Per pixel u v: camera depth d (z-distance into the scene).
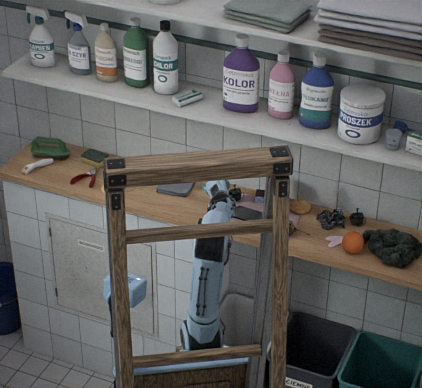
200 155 2.426
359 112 3.149
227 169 2.406
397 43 2.924
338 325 3.862
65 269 3.954
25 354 4.315
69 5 3.622
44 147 3.874
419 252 3.358
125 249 2.466
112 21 3.582
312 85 3.206
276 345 2.660
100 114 3.827
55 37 3.717
